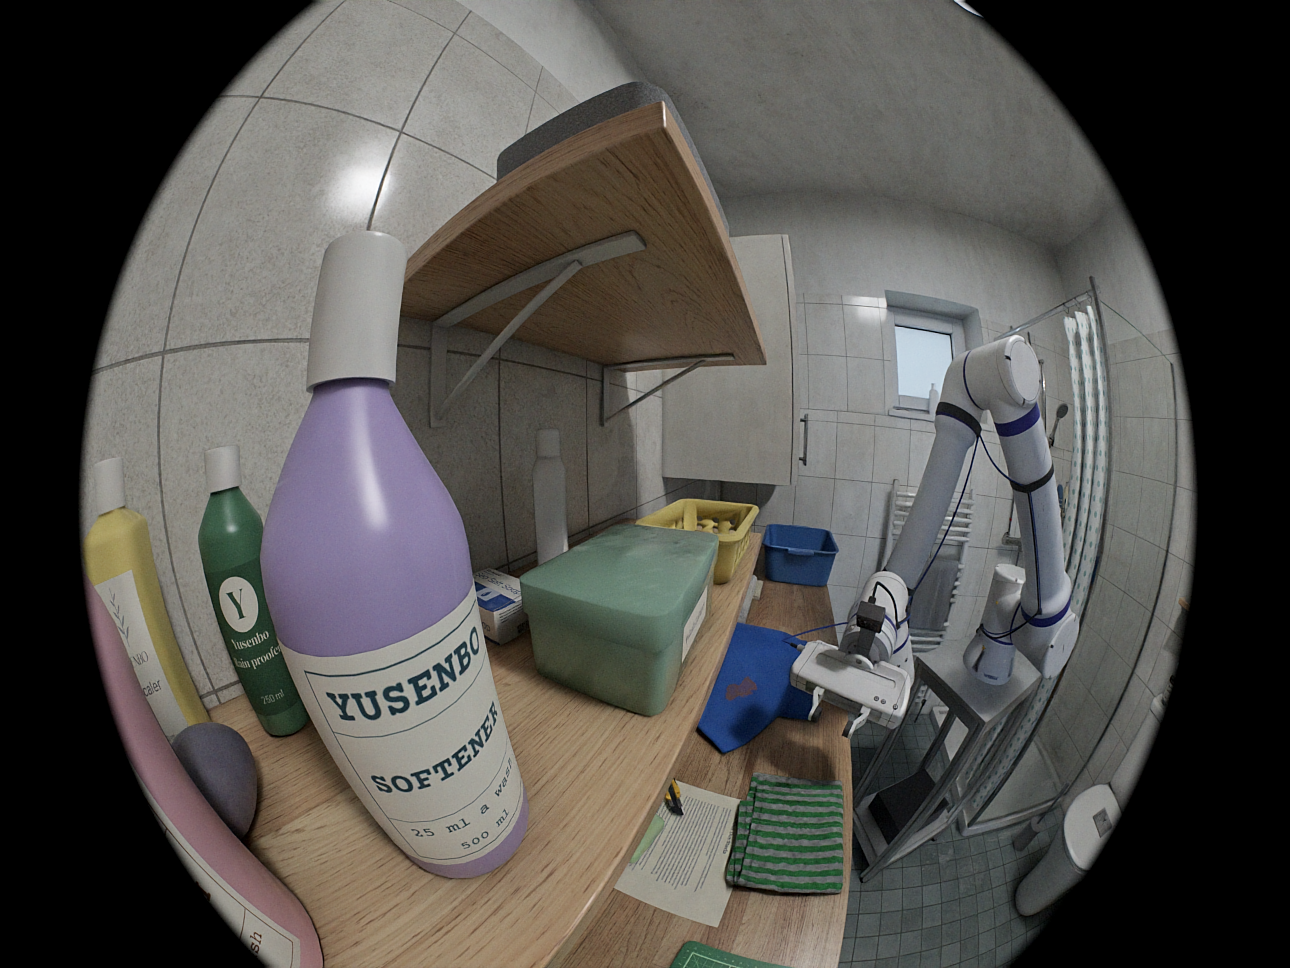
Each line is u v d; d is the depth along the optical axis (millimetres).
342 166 116
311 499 50
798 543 1413
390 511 64
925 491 507
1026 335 681
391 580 61
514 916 62
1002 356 267
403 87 113
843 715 518
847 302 1200
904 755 1029
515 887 76
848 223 1089
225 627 70
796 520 1508
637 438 749
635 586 208
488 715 92
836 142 724
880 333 1155
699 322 346
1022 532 339
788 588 1132
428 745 65
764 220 1289
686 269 221
